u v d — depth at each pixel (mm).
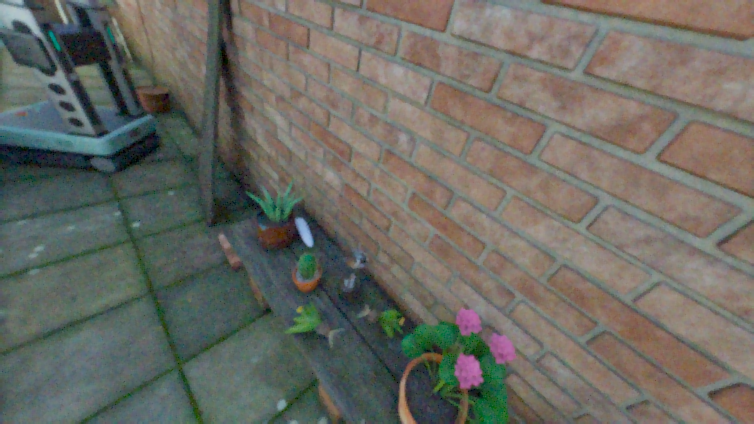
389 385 672
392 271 822
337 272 915
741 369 336
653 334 390
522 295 533
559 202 420
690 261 336
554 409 569
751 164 279
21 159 1445
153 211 1438
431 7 462
